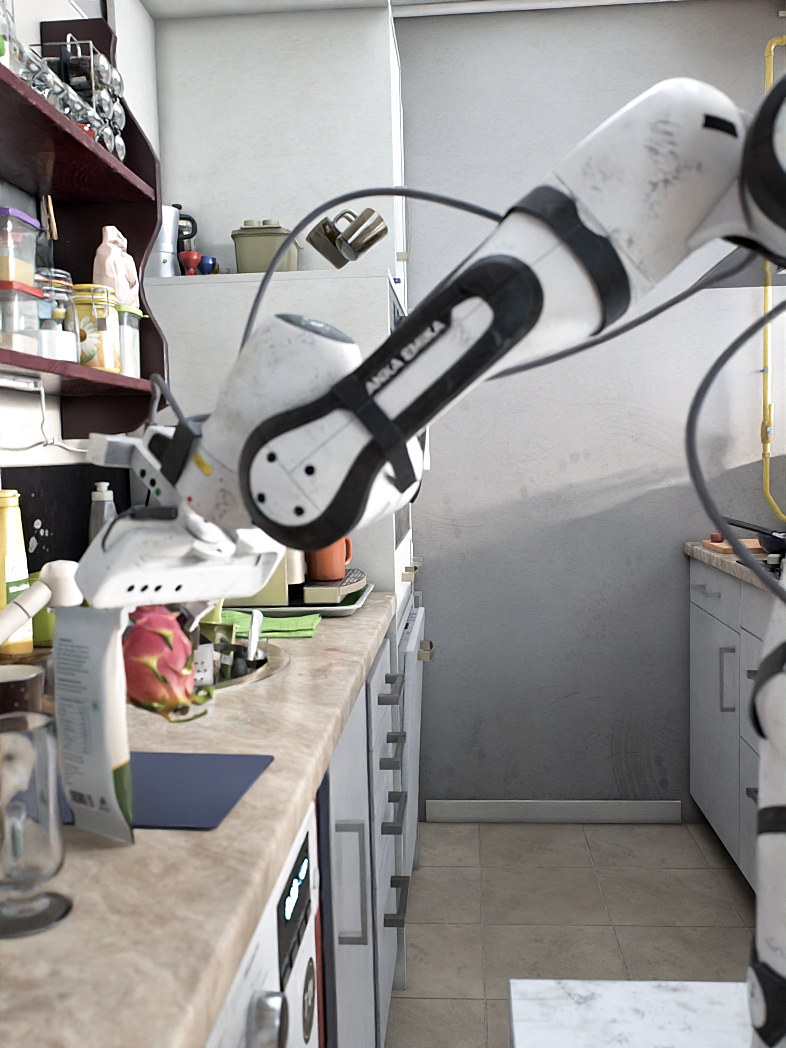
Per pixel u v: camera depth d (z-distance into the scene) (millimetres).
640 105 608
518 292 600
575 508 2966
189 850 724
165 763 923
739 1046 757
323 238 2256
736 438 2912
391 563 2043
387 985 1851
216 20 2232
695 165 591
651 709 3000
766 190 531
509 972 2182
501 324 602
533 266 611
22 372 1232
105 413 1726
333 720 1073
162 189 2274
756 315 2878
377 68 2214
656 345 2907
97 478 1904
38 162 1451
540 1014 807
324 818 1114
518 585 2999
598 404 2934
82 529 1825
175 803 815
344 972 1246
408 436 626
